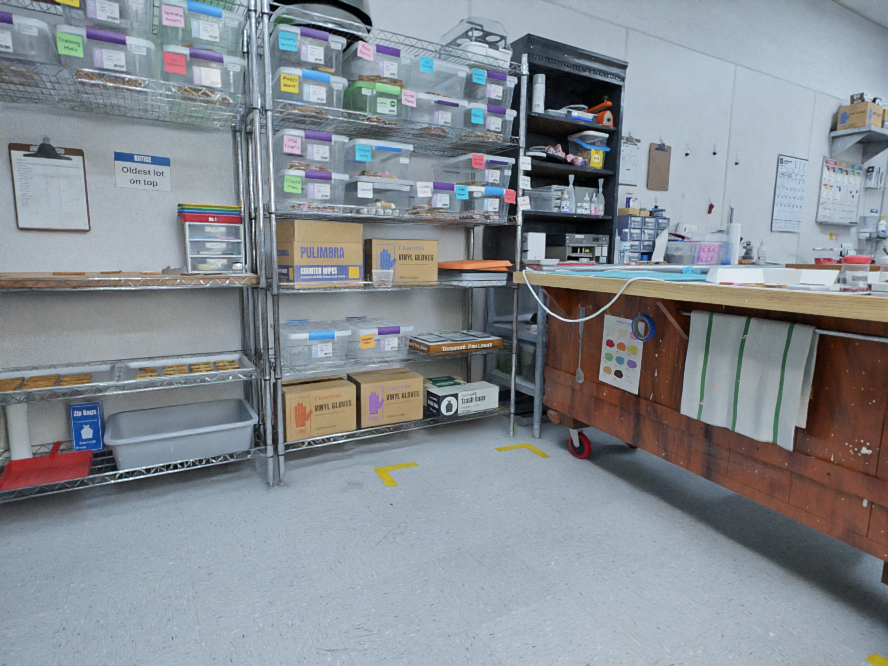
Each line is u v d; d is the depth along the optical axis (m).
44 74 1.556
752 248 3.999
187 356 2.289
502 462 2.363
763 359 1.409
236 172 2.286
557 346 2.393
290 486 2.092
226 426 1.983
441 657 1.218
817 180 4.767
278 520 1.827
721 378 1.525
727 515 1.907
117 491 2.028
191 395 2.319
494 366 3.163
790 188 4.531
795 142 4.498
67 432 2.102
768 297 1.287
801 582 1.519
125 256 2.120
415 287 2.301
